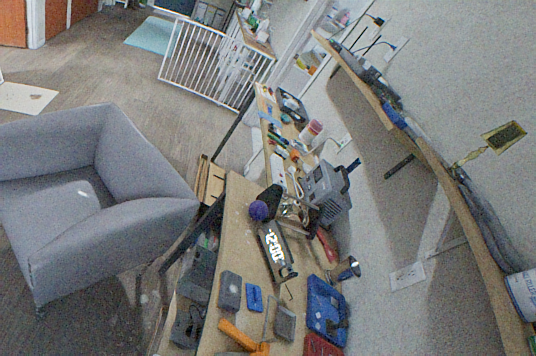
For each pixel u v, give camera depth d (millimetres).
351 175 669
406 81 358
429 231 331
